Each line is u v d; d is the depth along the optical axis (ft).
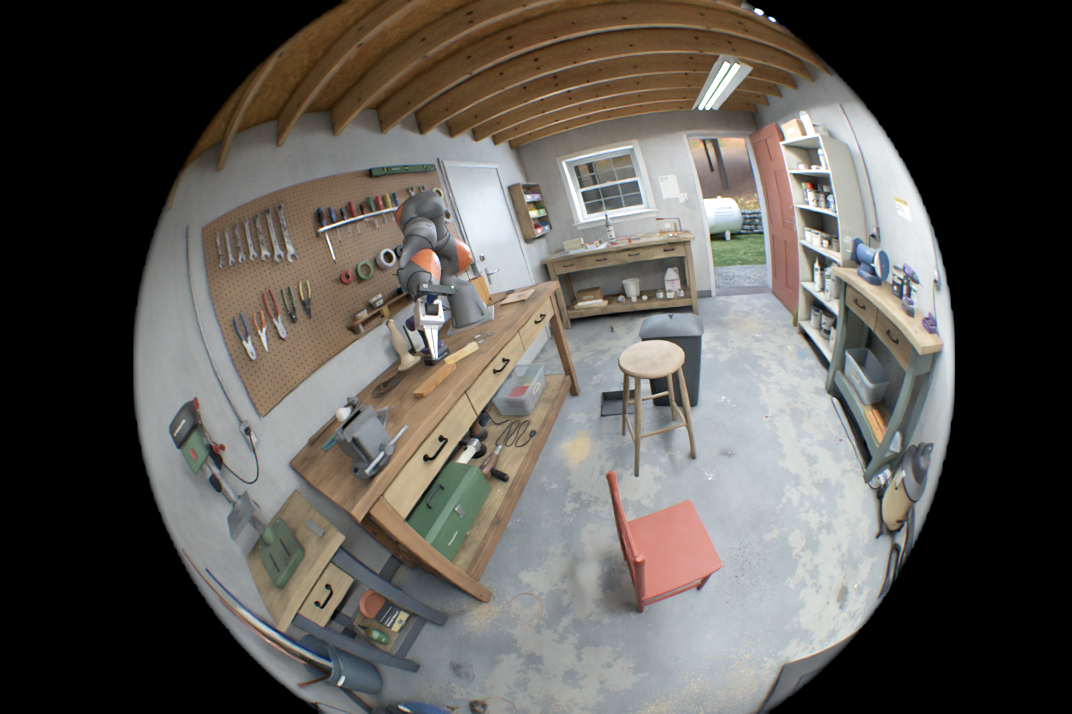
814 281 5.307
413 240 3.156
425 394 3.248
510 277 8.924
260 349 2.472
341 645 1.379
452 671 2.188
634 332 9.739
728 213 17.765
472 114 5.594
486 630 2.897
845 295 3.200
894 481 1.226
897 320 1.432
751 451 4.272
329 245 3.393
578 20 1.952
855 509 1.989
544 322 5.985
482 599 3.246
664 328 5.256
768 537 2.787
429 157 5.502
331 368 3.670
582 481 5.140
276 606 0.962
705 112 6.482
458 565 3.455
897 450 1.574
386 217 4.524
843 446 3.104
